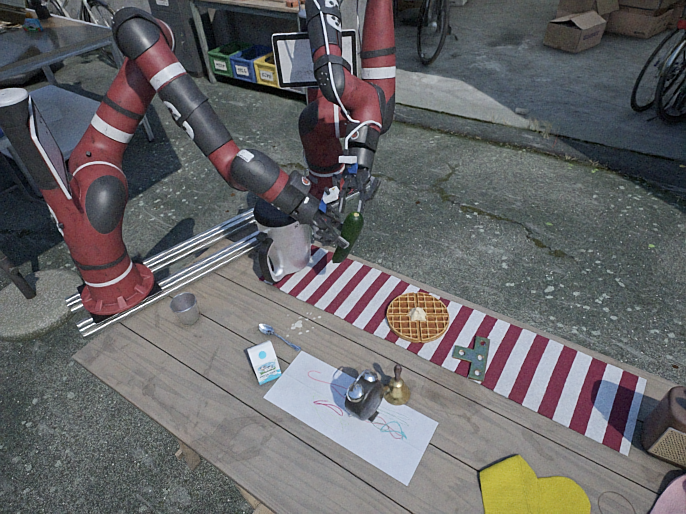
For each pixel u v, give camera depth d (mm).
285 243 1318
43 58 2926
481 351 1179
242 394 1140
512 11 5829
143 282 1381
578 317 2172
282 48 1368
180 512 1637
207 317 1340
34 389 2059
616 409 1051
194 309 1290
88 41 3096
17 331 2234
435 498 936
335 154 1590
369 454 1009
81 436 1876
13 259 2747
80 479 1747
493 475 948
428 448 1012
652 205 2762
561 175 3058
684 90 3527
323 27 1121
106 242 1190
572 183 2982
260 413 1103
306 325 1291
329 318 1305
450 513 914
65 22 3425
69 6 6010
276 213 1274
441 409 1078
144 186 3272
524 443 1008
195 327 1311
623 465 964
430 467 982
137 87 1225
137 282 1352
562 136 3441
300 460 1009
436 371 1155
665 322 2122
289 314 1325
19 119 974
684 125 3439
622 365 1138
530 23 5433
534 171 3114
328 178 1636
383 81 1362
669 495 912
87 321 1302
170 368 1211
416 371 1159
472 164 3230
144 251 2731
